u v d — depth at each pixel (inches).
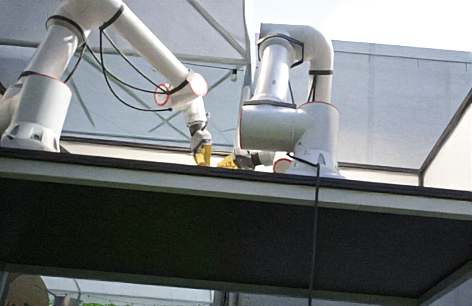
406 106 119.34
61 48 59.48
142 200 54.47
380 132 116.43
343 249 65.36
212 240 65.94
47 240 71.73
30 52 120.53
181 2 107.03
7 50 120.66
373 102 119.42
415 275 74.51
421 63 124.25
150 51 64.42
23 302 256.16
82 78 185.67
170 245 69.50
